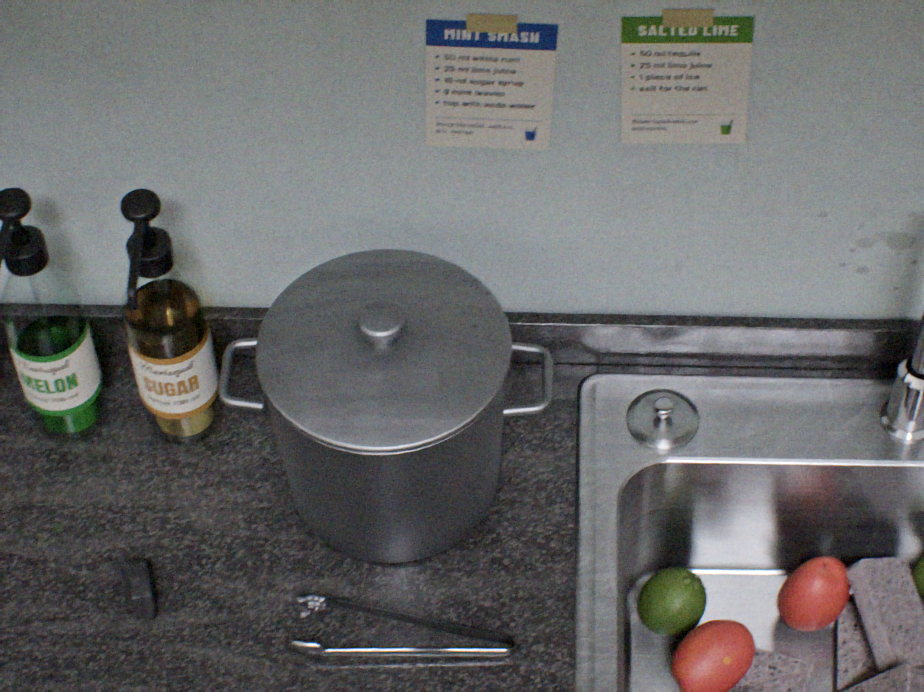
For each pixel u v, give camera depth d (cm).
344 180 174.4
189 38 161.4
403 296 169.6
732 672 182.2
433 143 170.1
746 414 186.5
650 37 159.3
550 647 172.1
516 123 167.8
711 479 185.6
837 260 180.3
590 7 157.2
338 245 181.4
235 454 185.0
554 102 165.8
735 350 188.2
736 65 161.4
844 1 155.4
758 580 195.4
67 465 184.5
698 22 157.8
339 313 168.5
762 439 184.8
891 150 168.6
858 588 186.2
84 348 178.1
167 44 162.0
